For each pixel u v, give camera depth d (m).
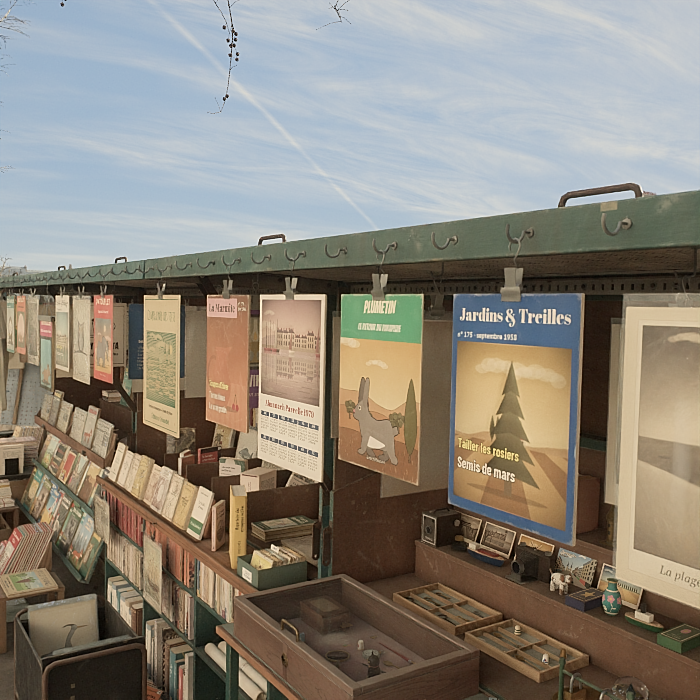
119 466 3.995
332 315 2.531
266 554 2.630
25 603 4.470
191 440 4.146
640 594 2.072
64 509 4.880
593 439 2.410
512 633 2.162
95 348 2.471
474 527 2.630
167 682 3.346
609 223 0.827
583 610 2.045
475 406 0.966
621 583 2.127
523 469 0.898
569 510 0.841
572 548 2.289
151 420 2.021
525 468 0.895
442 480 1.443
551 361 0.860
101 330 2.409
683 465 0.727
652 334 0.753
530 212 0.924
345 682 1.695
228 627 2.238
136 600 3.846
